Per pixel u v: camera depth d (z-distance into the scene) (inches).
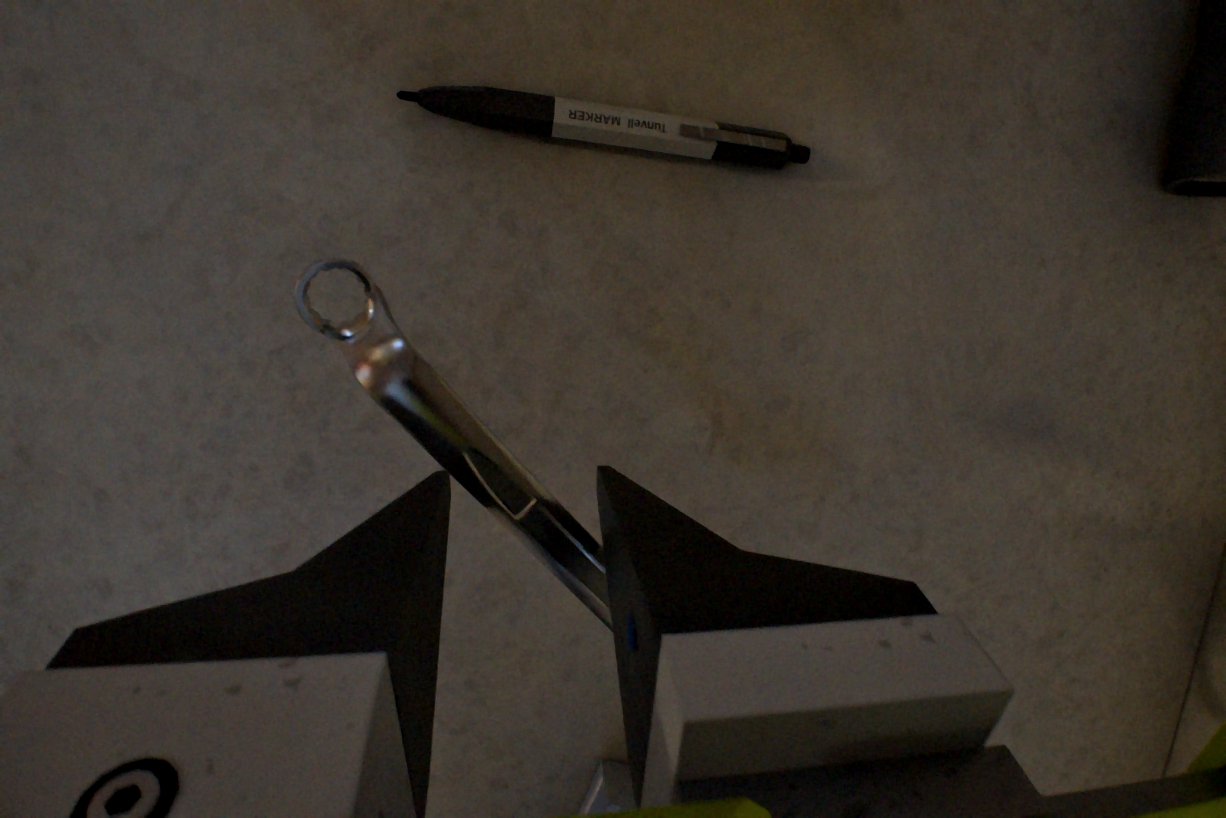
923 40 8.66
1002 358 9.67
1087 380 9.99
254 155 7.56
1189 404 10.40
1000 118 9.03
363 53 7.57
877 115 8.72
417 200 7.95
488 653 9.08
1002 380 9.73
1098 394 10.06
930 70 8.74
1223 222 9.94
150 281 7.60
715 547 3.75
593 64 8.02
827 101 8.58
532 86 7.95
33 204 7.26
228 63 7.36
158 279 7.61
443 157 7.91
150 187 7.43
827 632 2.90
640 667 3.37
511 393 8.53
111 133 7.28
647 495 4.57
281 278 7.84
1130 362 10.07
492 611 8.99
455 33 7.70
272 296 7.85
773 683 2.64
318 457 8.26
